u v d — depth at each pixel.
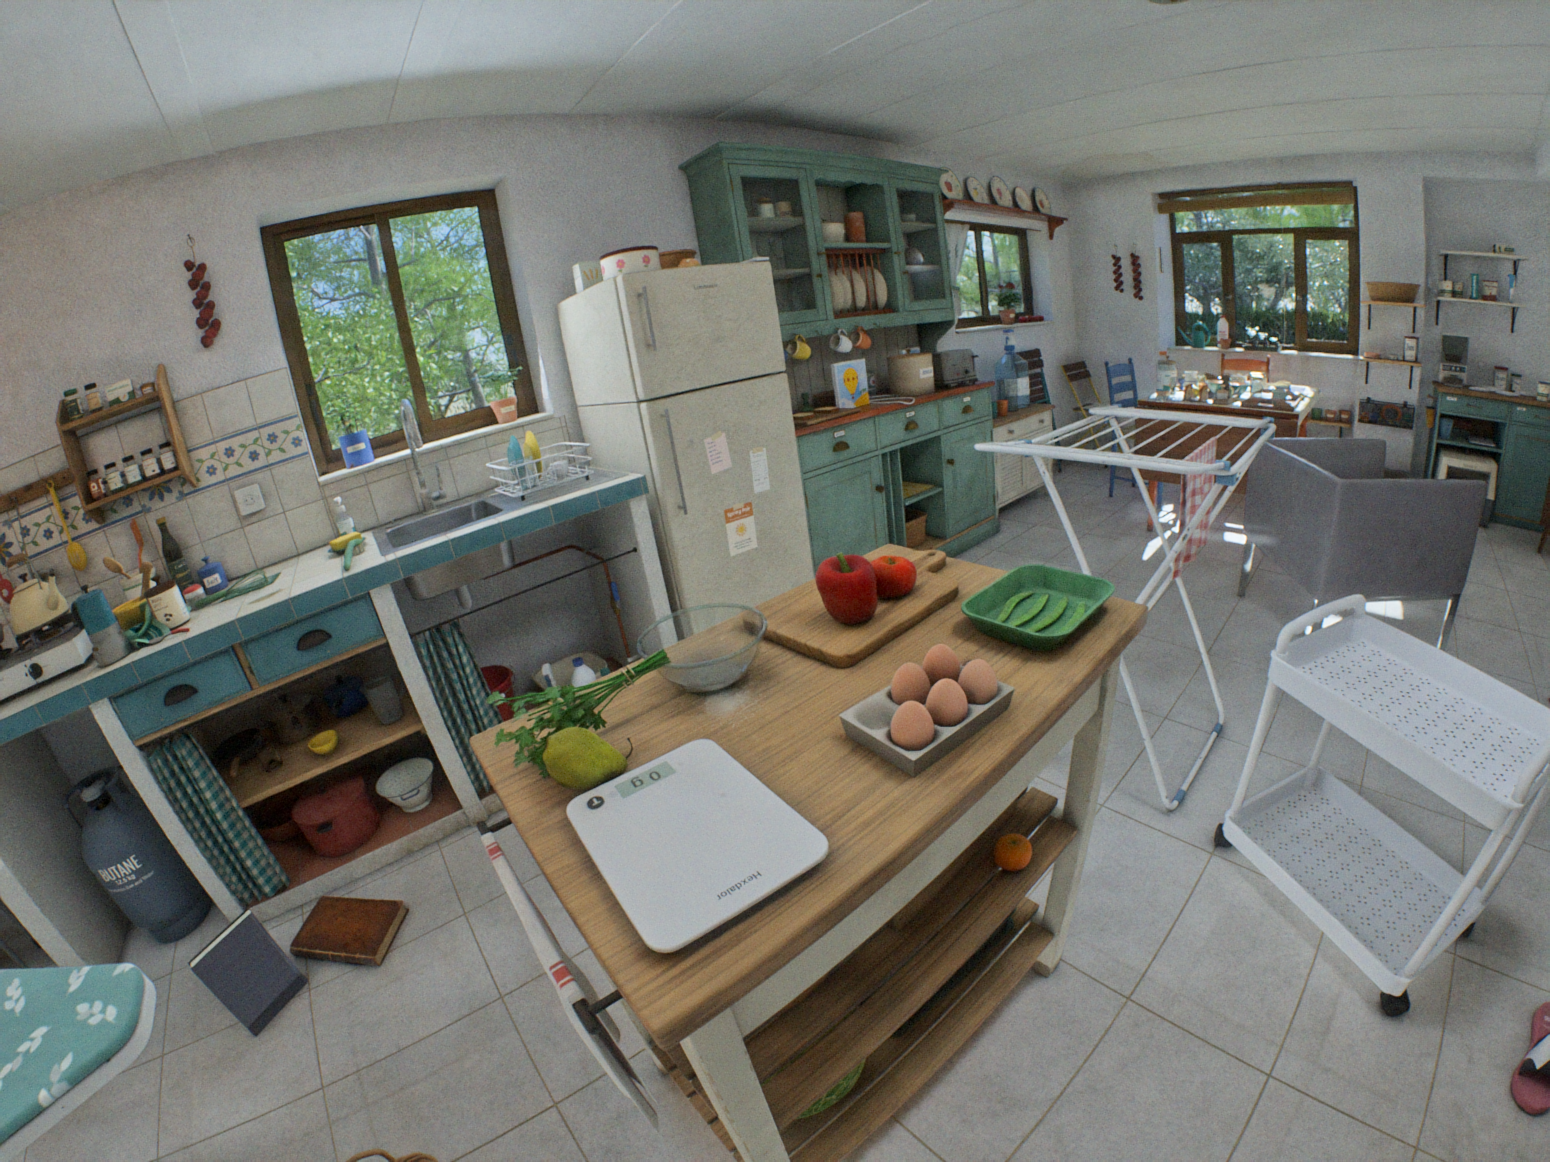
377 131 1.640
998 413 3.620
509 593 2.366
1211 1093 0.761
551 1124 0.943
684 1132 0.922
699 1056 0.441
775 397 2.179
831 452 2.606
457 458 2.119
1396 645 0.997
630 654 2.464
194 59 0.877
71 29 0.560
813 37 1.691
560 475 2.006
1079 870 0.979
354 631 1.508
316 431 1.926
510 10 1.215
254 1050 1.040
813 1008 0.728
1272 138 2.525
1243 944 1.013
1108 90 2.167
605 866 0.500
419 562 1.561
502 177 1.986
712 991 0.394
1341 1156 0.552
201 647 1.230
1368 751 1.363
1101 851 1.373
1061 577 0.861
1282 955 0.951
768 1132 0.550
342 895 1.564
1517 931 0.702
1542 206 1.718
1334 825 1.135
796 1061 0.658
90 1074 0.263
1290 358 3.546
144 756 1.199
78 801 1.396
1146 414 1.444
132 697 1.145
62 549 1.309
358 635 1.517
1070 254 4.457
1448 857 0.954
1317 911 0.926
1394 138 2.065
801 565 2.432
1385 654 1.024
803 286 2.751
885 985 0.742
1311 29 1.246
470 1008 1.207
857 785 0.579
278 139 1.449
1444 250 2.283
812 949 0.514
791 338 2.585
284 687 1.430
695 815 0.548
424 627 2.178
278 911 1.474
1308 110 1.997
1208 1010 0.912
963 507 3.296
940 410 3.004
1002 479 3.611
